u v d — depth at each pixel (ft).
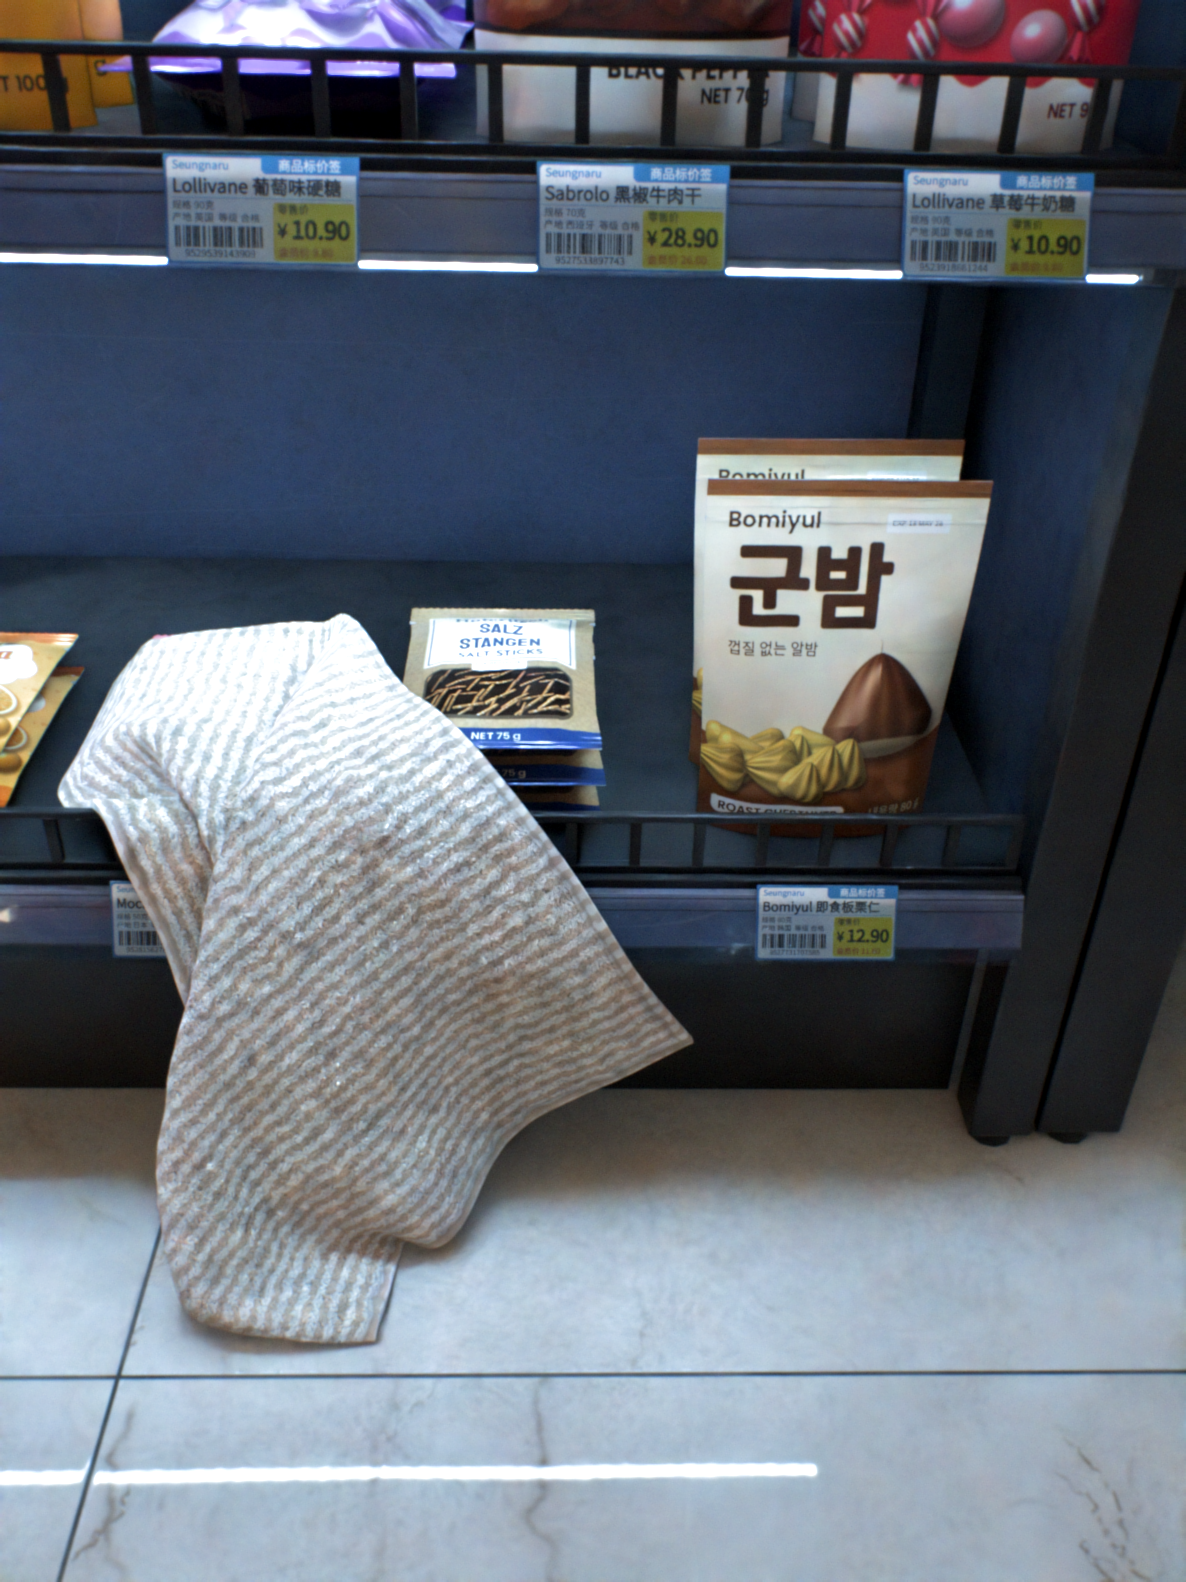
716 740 2.348
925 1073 2.748
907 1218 2.525
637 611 3.108
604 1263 2.430
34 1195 2.521
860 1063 2.729
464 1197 2.412
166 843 2.206
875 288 2.993
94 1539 2.018
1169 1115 2.747
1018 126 1.707
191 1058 2.189
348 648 2.412
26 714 2.586
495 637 2.543
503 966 2.282
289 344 3.031
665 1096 2.757
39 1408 2.183
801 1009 2.648
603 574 3.260
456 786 2.244
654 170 1.692
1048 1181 2.603
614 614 3.093
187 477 3.191
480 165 1.698
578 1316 2.342
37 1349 2.267
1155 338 1.834
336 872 2.196
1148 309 1.857
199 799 2.193
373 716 2.329
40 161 1.685
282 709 2.441
